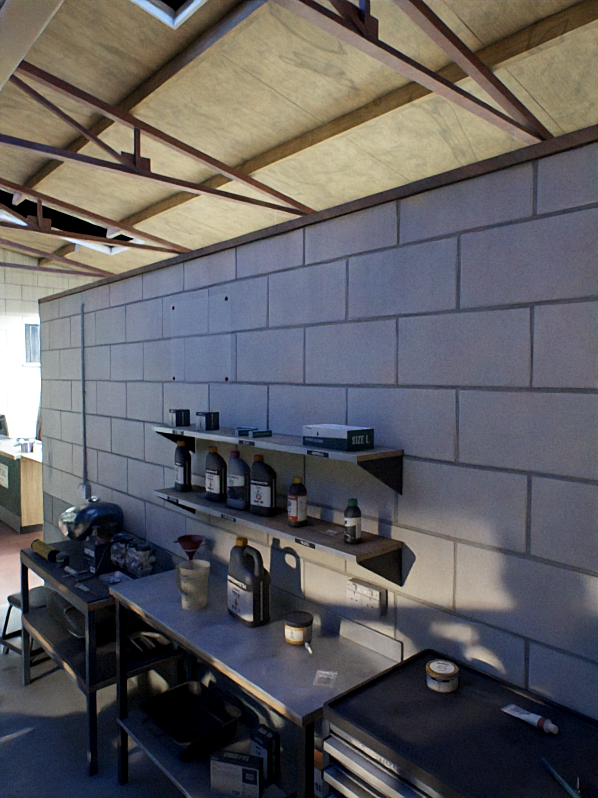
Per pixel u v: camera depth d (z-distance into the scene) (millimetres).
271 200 5259
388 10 2829
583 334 1402
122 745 2539
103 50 3444
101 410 3640
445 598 1725
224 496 2405
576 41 2859
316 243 2106
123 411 3395
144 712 2430
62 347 4142
